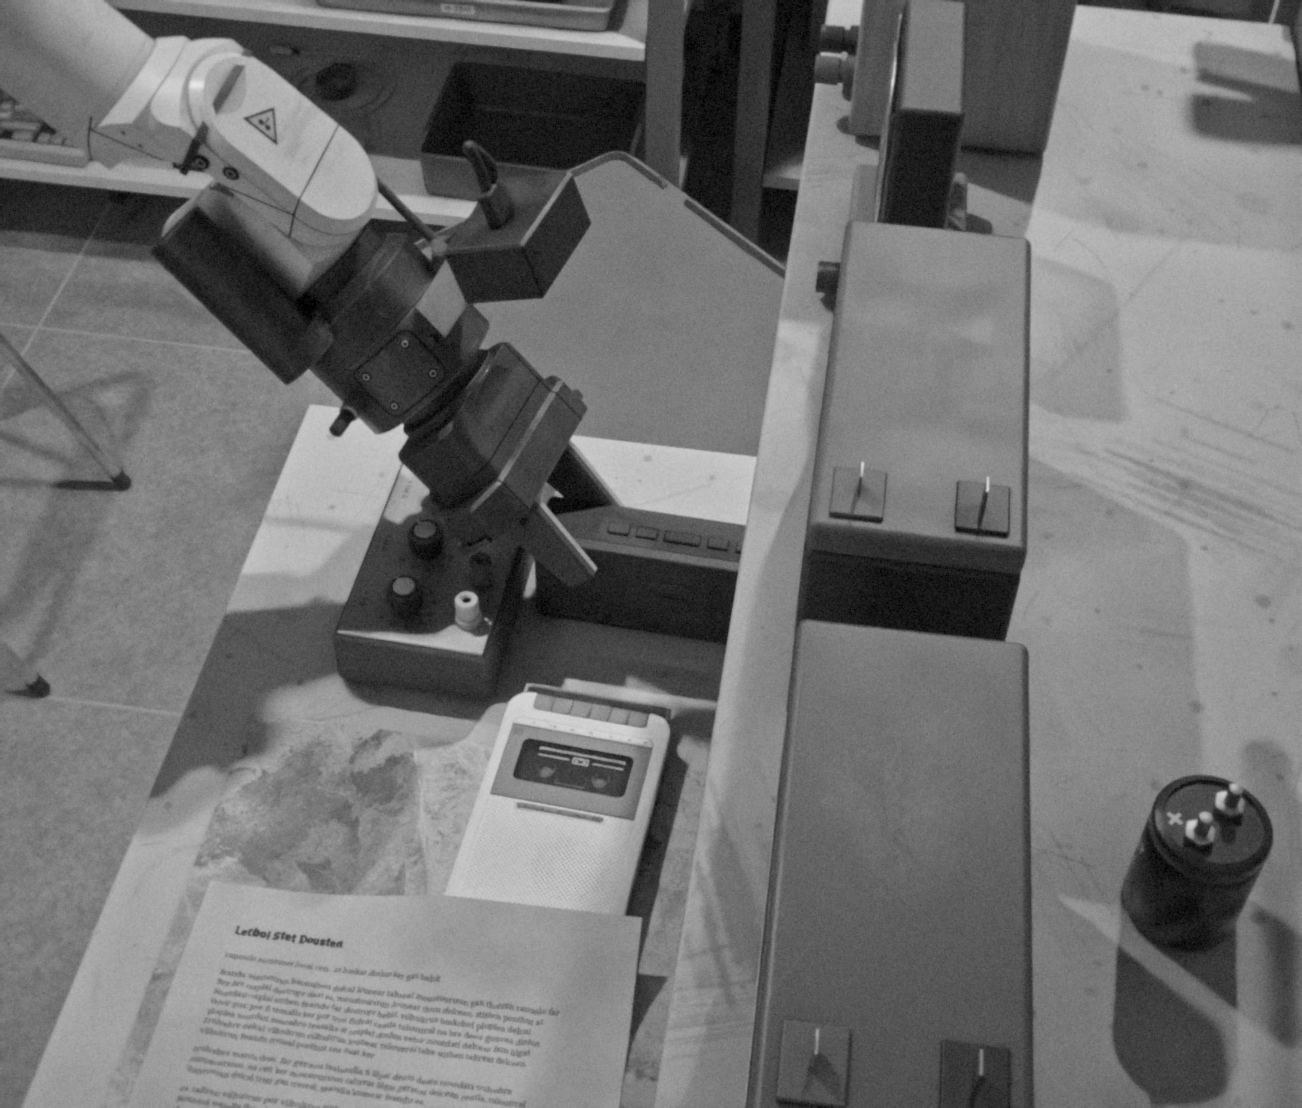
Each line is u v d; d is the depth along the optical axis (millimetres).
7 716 2003
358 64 2618
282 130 894
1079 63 869
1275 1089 514
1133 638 626
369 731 1010
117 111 871
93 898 1851
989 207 790
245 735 1006
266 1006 894
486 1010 891
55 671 2047
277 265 924
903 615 551
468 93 2536
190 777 988
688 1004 528
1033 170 810
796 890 445
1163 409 705
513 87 2518
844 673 492
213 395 2361
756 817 572
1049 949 543
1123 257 769
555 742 977
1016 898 445
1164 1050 521
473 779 990
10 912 1837
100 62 866
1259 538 660
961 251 618
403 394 948
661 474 1154
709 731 1018
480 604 1018
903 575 538
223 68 880
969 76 788
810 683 489
